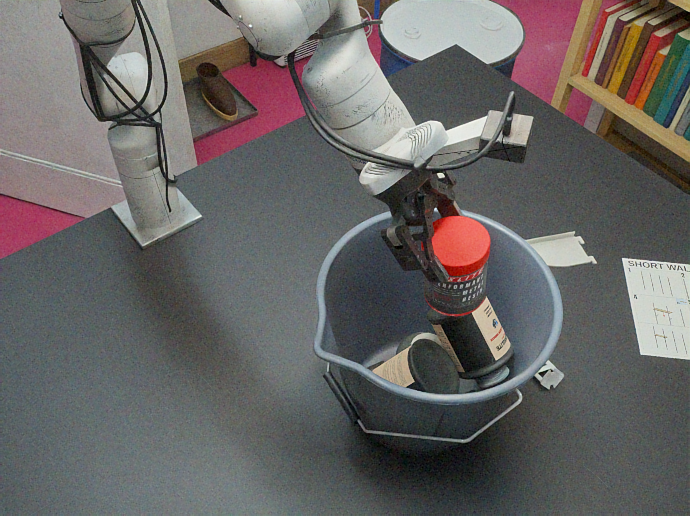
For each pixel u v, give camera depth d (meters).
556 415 1.071
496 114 0.634
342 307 0.986
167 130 1.895
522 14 3.263
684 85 1.822
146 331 1.153
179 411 1.061
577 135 1.502
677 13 1.870
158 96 1.809
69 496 0.973
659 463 1.025
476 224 0.773
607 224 1.334
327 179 1.397
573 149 1.472
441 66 1.655
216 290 1.211
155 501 0.972
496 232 0.953
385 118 0.640
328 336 0.848
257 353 1.131
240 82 2.875
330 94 0.618
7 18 1.796
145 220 1.267
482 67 1.656
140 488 0.983
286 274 1.237
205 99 2.766
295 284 1.223
